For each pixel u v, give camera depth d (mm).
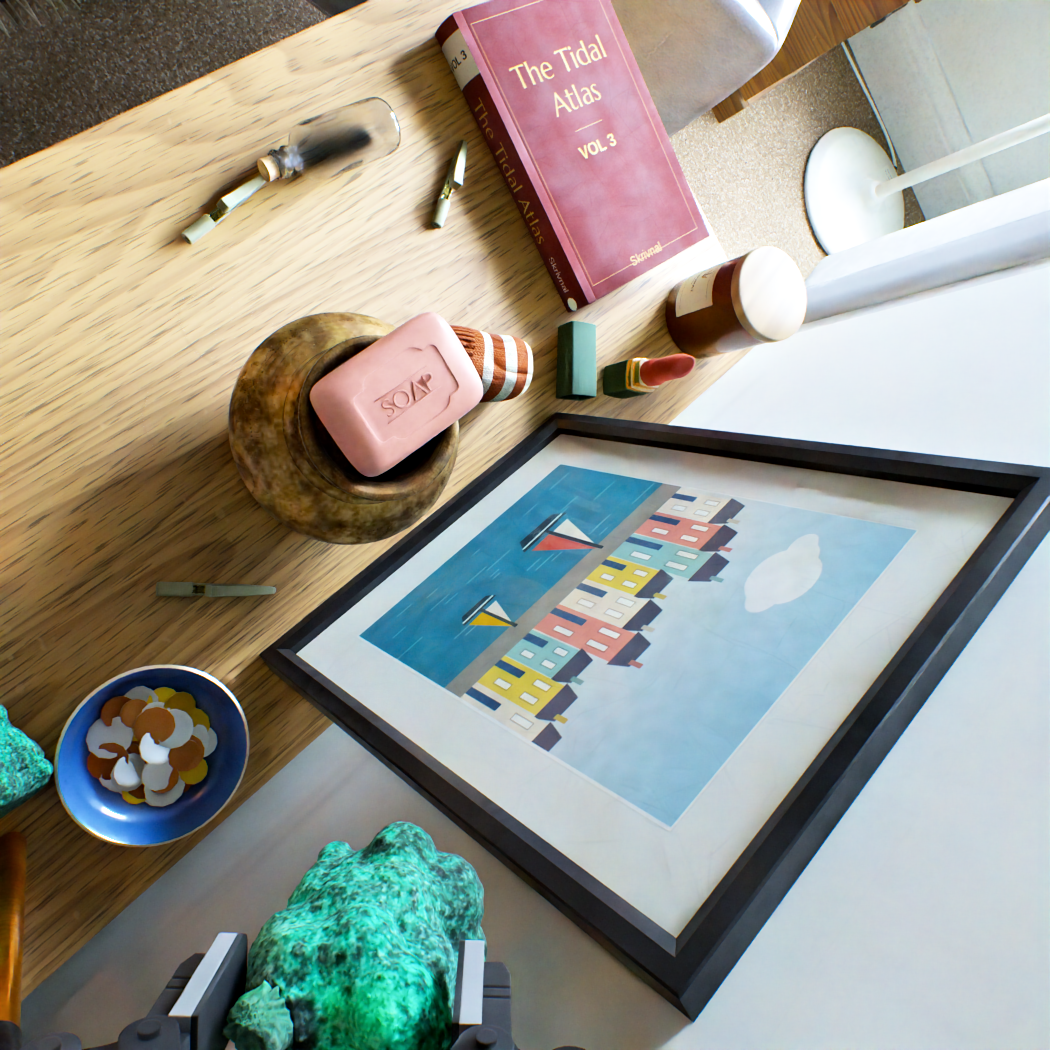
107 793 519
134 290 542
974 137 2005
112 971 534
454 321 654
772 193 1918
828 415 648
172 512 551
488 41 636
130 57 1262
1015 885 262
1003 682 332
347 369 463
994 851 275
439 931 244
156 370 548
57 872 515
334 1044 206
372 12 626
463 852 434
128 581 537
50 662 515
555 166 663
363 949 213
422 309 641
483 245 668
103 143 535
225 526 567
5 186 508
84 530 526
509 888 391
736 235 1861
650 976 287
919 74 1989
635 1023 295
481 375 607
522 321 684
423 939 231
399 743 437
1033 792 285
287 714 585
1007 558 371
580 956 334
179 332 555
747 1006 277
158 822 528
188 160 560
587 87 680
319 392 458
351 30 618
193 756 537
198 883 571
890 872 289
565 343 685
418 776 410
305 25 1394
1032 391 509
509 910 379
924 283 1239
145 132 547
